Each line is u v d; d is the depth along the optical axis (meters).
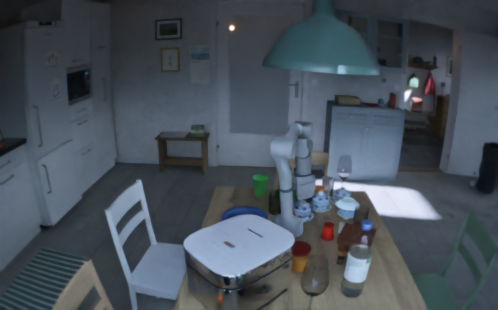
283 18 3.557
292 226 1.222
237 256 0.877
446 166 3.958
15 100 2.160
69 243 2.420
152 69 3.845
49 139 2.481
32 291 1.776
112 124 3.961
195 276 0.898
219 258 0.866
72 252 2.306
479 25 3.253
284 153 1.041
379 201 3.252
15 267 1.983
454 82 3.632
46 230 2.559
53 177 2.558
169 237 2.637
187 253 0.901
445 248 2.345
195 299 0.994
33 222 2.359
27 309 1.599
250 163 4.158
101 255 2.319
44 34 2.209
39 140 2.329
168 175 3.890
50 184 2.509
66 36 2.682
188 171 4.020
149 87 3.923
